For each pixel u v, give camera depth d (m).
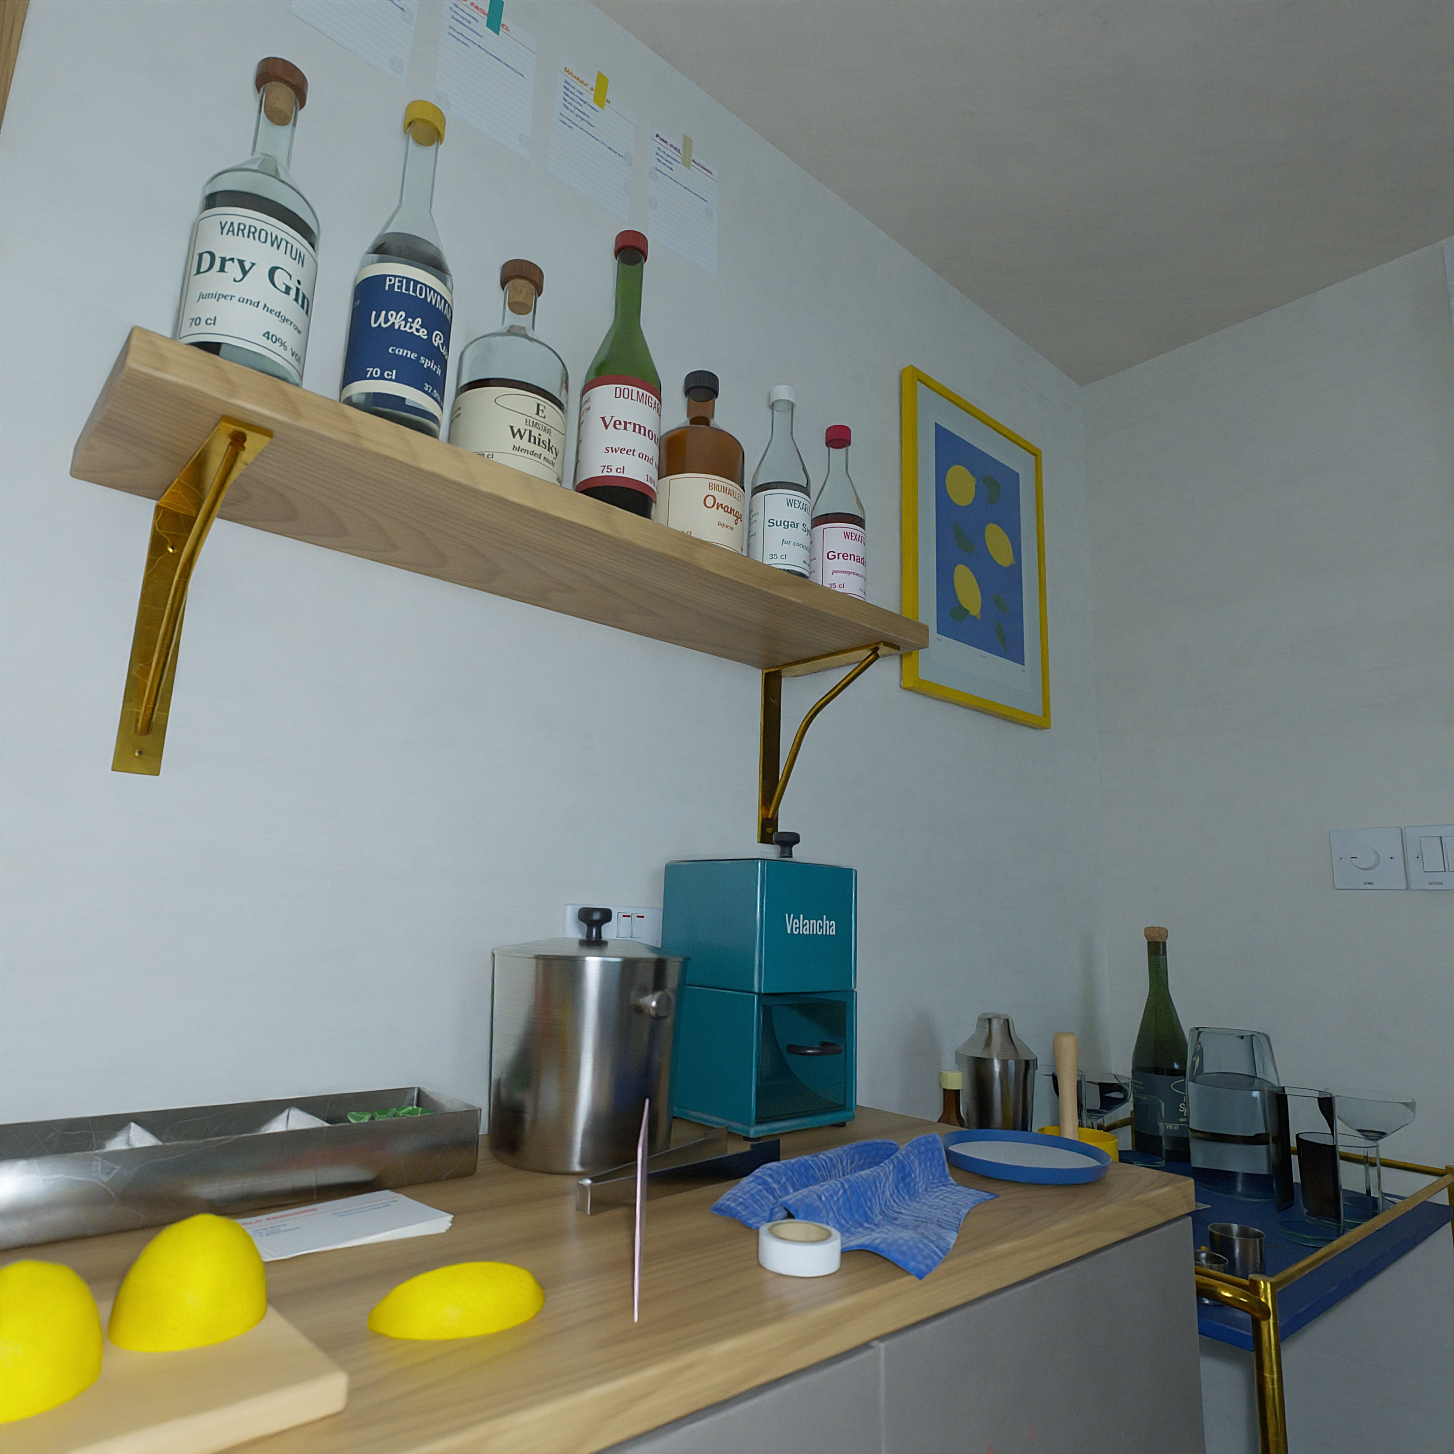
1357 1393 1.245
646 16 1.087
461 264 0.915
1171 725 1.566
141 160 0.734
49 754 0.647
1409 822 1.302
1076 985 1.507
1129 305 1.554
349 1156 0.613
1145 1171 0.754
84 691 0.665
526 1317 0.435
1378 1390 1.229
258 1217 0.554
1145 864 1.561
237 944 0.710
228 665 0.730
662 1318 0.444
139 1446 0.305
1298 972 1.372
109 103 0.724
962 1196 0.657
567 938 0.754
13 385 0.660
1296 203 1.326
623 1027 0.699
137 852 0.674
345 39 0.862
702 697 1.052
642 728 0.991
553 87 1.020
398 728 0.814
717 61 1.140
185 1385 0.338
